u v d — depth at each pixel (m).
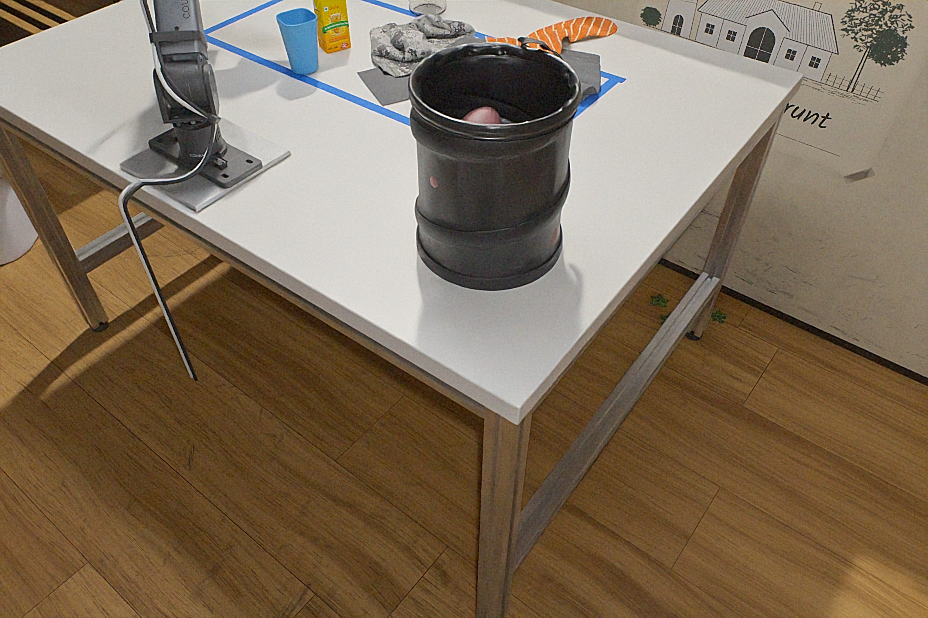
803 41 1.438
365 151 1.145
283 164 1.120
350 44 1.393
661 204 1.047
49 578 1.379
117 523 1.459
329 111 1.231
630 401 1.399
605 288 0.923
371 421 1.635
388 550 1.418
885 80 1.385
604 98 1.261
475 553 1.413
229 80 1.308
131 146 1.156
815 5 1.387
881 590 1.361
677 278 1.969
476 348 0.852
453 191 0.831
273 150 1.131
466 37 1.366
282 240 0.991
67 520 1.464
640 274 0.972
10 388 1.703
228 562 1.401
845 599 1.349
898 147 1.440
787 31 1.446
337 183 1.085
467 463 1.557
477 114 0.878
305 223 1.017
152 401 1.676
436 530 1.448
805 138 1.546
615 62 1.355
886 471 1.542
